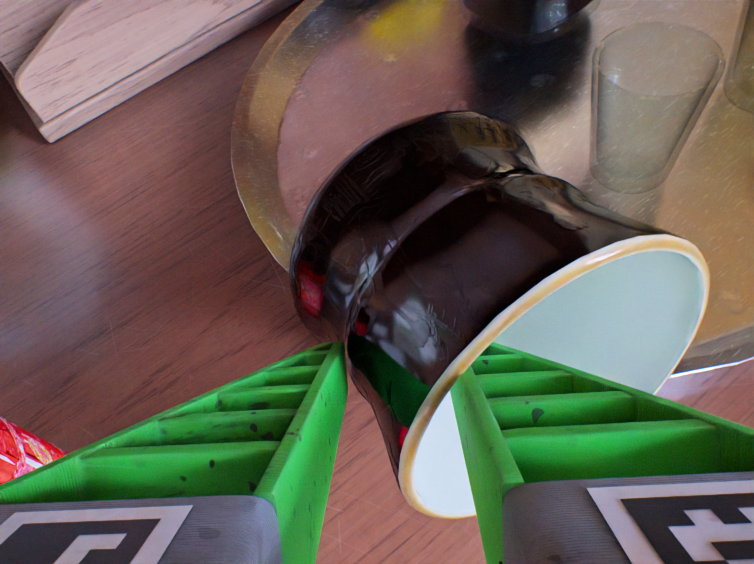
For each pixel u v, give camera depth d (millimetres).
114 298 281
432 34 348
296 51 345
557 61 317
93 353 265
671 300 135
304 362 120
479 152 132
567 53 319
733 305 226
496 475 61
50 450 179
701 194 256
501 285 99
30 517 57
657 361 144
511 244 105
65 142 353
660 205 256
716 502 51
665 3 329
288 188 298
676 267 125
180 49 365
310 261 138
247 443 73
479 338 96
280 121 327
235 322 262
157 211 308
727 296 228
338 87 335
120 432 80
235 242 287
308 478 77
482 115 143
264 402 97
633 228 104
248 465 72
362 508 209
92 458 73
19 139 362
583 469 70
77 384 258
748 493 52
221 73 364
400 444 107
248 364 249
